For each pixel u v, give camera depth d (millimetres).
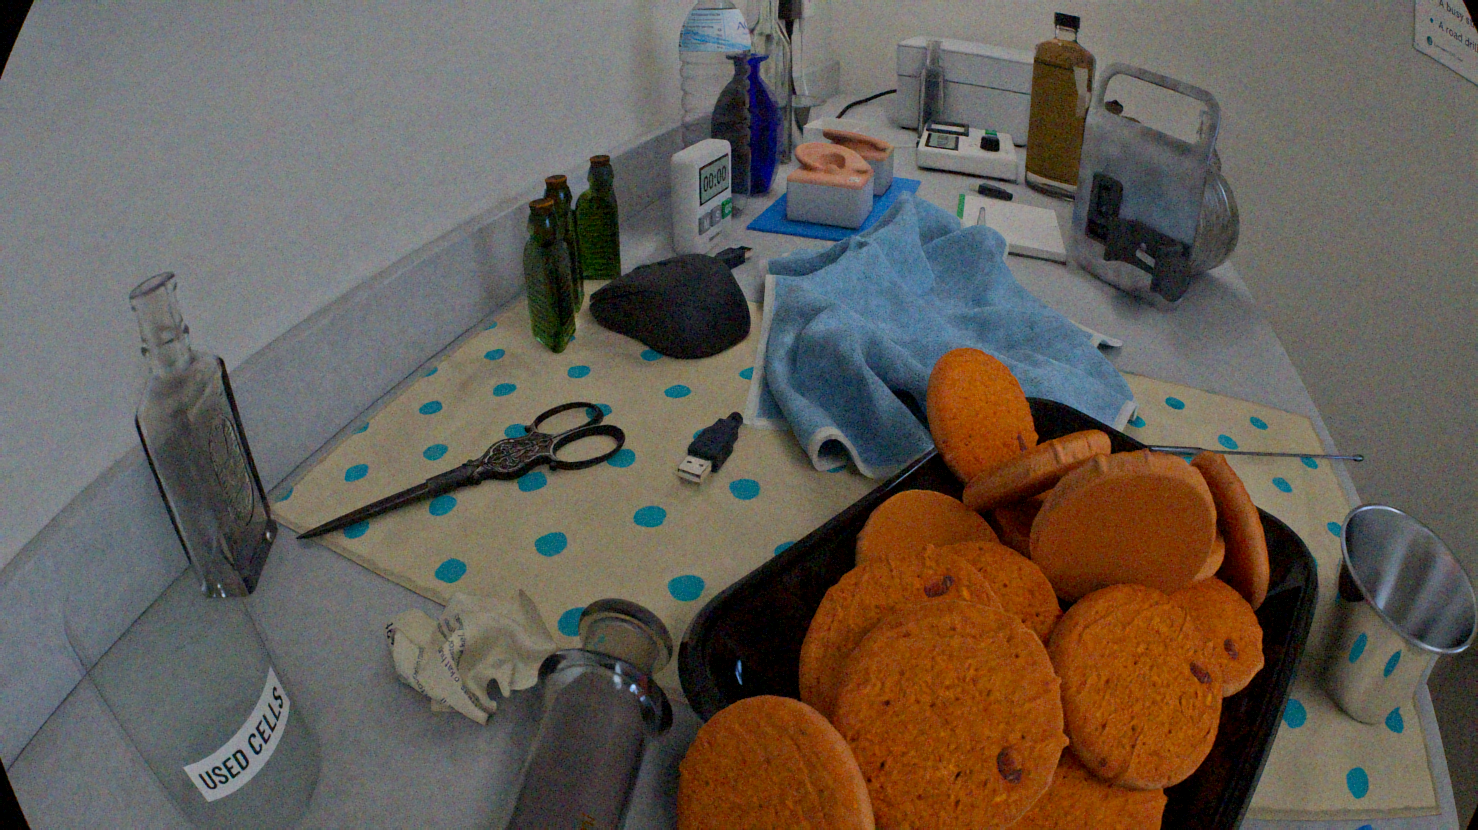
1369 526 223
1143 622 186
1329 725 198
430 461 349
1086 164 534
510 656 247
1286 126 979
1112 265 538
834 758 163
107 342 228
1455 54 704
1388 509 218
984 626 176
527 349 446
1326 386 1142
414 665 229
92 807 156
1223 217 509
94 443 226
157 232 246
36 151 165
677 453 356
